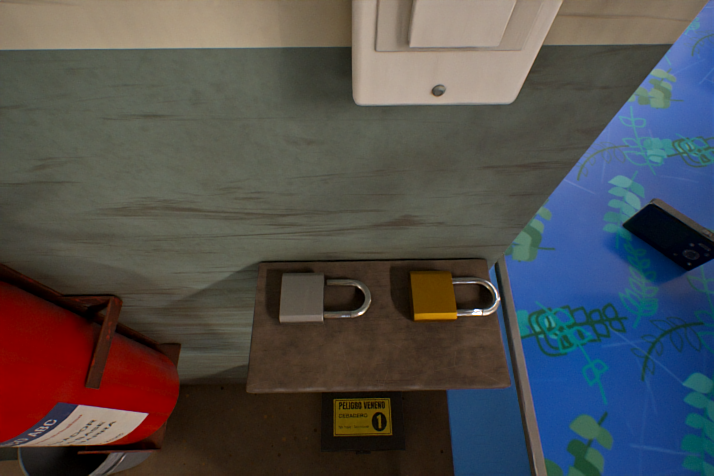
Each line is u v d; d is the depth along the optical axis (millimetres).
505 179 280
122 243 358
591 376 440
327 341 357
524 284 492
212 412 1208
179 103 212
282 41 180
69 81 198
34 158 250
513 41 144
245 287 467
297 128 230
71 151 245
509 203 309
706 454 404
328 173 270
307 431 1185
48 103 210
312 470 1137
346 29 175
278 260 399
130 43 180
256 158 254
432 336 360
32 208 303
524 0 131
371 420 1116
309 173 270
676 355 451
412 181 280
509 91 167
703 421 419
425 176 275
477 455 952
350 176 273
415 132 235
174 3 164
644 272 500
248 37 178
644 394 431
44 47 181
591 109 221
